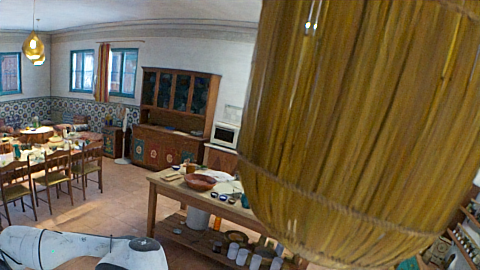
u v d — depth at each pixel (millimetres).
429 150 117
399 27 90
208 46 4076
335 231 168
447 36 81
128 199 4217
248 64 3938
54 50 5674
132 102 5376
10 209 3501
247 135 197
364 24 99
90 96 5838
